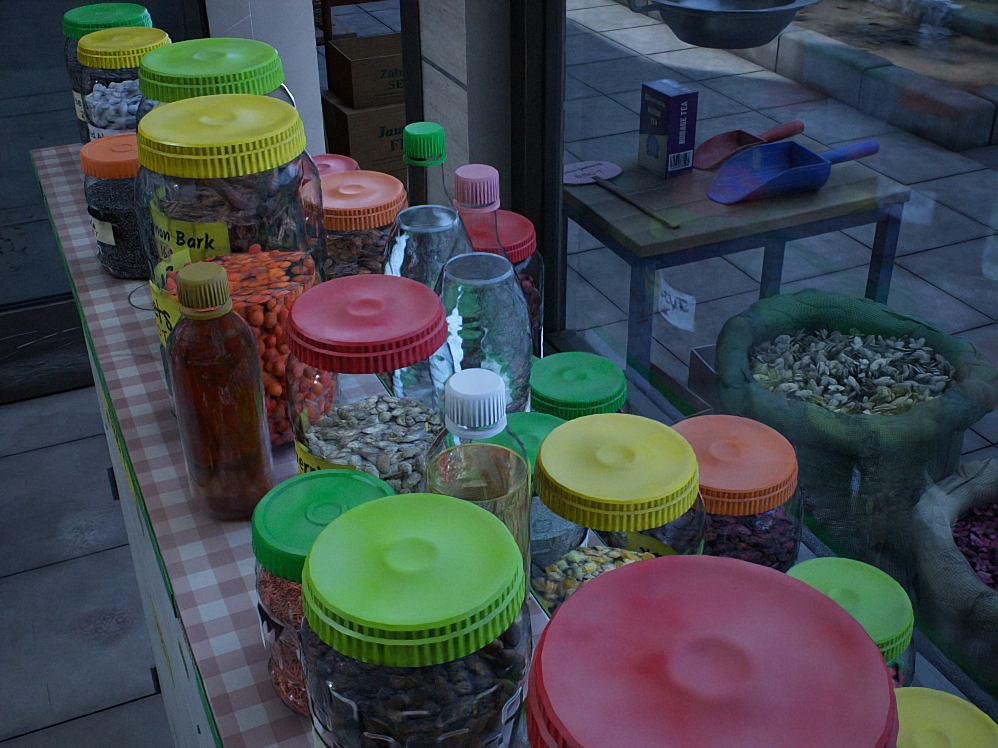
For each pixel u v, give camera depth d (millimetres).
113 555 2167
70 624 2012
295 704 569
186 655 916
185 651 916
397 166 3249
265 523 541
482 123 1502
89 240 1065
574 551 796
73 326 2592
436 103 1578
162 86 788
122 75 1168
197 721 979
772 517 992
